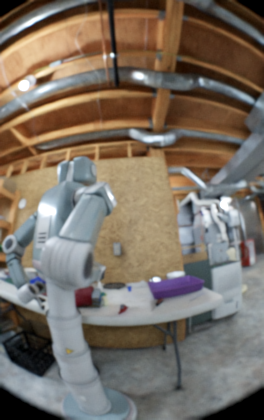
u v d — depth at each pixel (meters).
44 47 0.420
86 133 1.396
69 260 0.166
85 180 0.473
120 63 0.781
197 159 2.157
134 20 0.345
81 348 0.222
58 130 1.360
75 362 0.169
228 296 0.951
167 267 1.024
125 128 1.362
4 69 0.402
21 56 0.387
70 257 0.169
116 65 0.649
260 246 3.181
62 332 0.219
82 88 0.988
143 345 0.735
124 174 1.356
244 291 1.254
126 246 1.097
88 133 1.399
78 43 0.504
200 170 2.550
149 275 1.004
